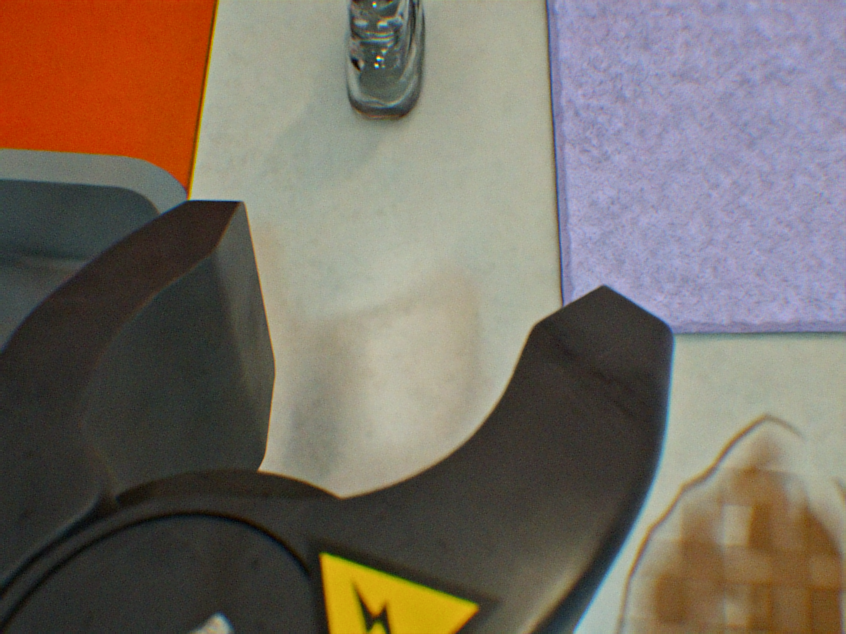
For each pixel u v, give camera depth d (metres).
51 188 0.468
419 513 0.083
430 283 0.303
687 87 0.316
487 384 0.294
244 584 0.076
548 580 0.078
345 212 0.310
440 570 0.078
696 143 0.310
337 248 0.306
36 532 0.079
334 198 0.311
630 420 0.099
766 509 0.283
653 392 0.106
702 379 0.294
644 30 0.322
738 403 0.292
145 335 0.111
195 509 0.082
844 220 0.303
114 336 0.102
